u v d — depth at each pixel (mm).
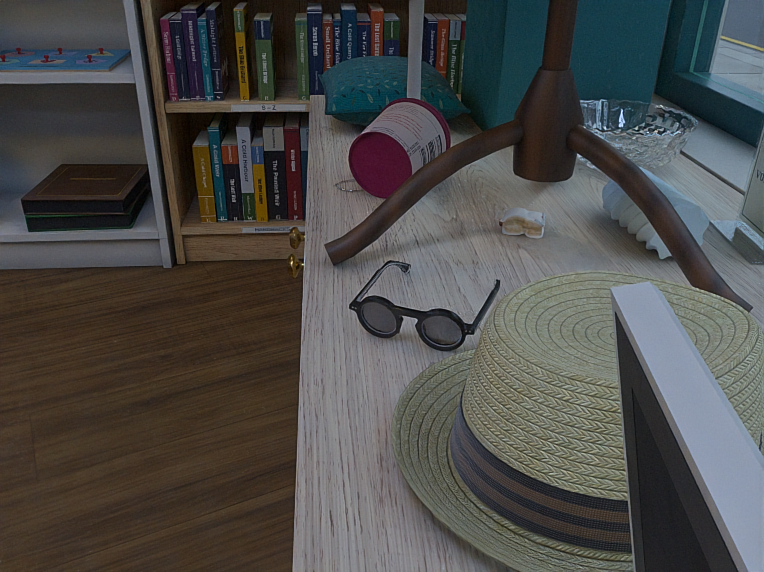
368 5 1612
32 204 1649
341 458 485
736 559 142
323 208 893
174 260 1761
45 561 947
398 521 435
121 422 1206
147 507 1035
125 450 1144
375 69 1207
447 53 1594
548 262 763
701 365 193
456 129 1229
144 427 1195
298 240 1041
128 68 1559
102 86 1781
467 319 653
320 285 709
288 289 1638
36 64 1534
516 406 407
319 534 425
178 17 1521
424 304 677
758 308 680
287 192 1708
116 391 1283
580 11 1063
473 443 442
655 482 216
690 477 168
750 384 402
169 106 1567
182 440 1167
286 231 1729
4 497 1049
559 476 401
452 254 778
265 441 1168
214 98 1597
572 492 400
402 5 1751
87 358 1376
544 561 404
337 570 402
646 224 754
